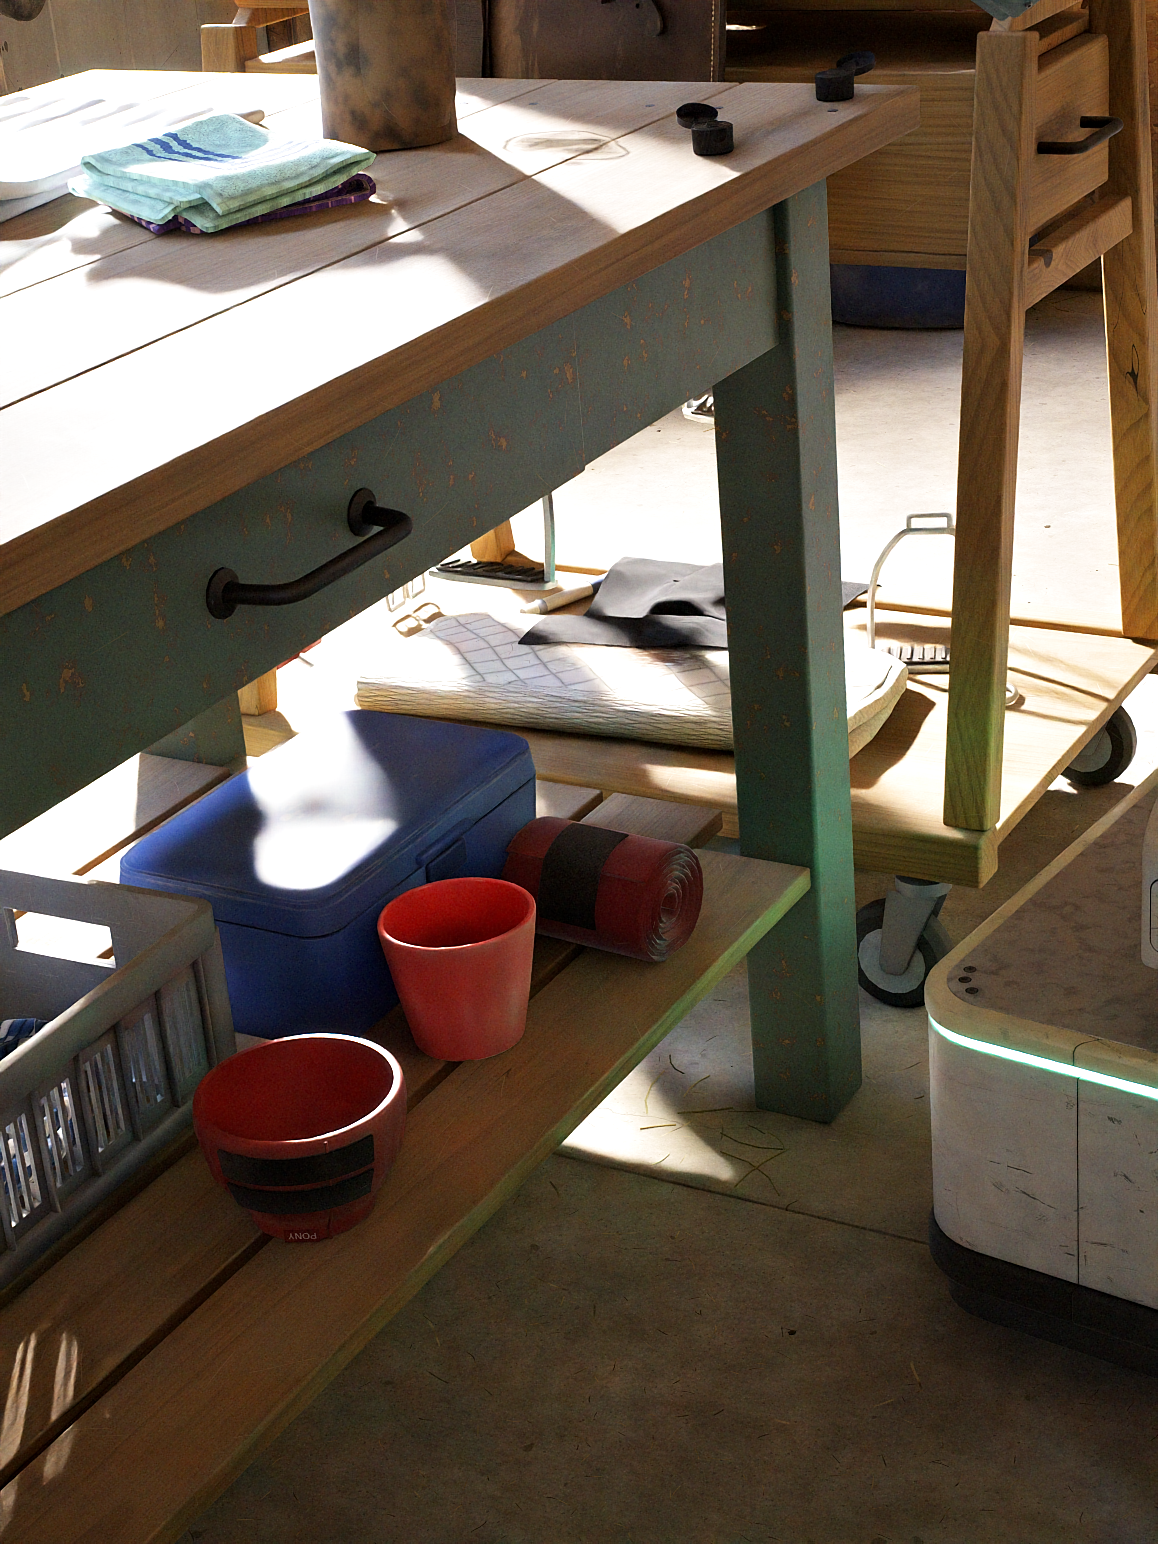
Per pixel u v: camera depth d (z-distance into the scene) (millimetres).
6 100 2047
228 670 1309
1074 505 3426
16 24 4367
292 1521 1739
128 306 1464
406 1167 1684
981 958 1776
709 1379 1840
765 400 1885
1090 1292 1738
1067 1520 1682
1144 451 2427
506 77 2170
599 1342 1888
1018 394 2095
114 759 1241
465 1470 1772
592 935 1896
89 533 1151
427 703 2488
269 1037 1842
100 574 1213
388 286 1460
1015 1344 1849
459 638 2589
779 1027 2107
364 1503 1750
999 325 2063
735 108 1850
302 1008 1812
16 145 1807
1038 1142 1717
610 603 2749
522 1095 1752
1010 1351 1842
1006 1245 1767
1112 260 2337
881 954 2255
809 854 2025
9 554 1108
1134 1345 1745
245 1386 1491
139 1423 1469
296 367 1322
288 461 1272
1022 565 3242
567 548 3431
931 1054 1764
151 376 1327
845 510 3480
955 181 2078
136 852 1854
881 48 2165
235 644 1311
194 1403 1481
